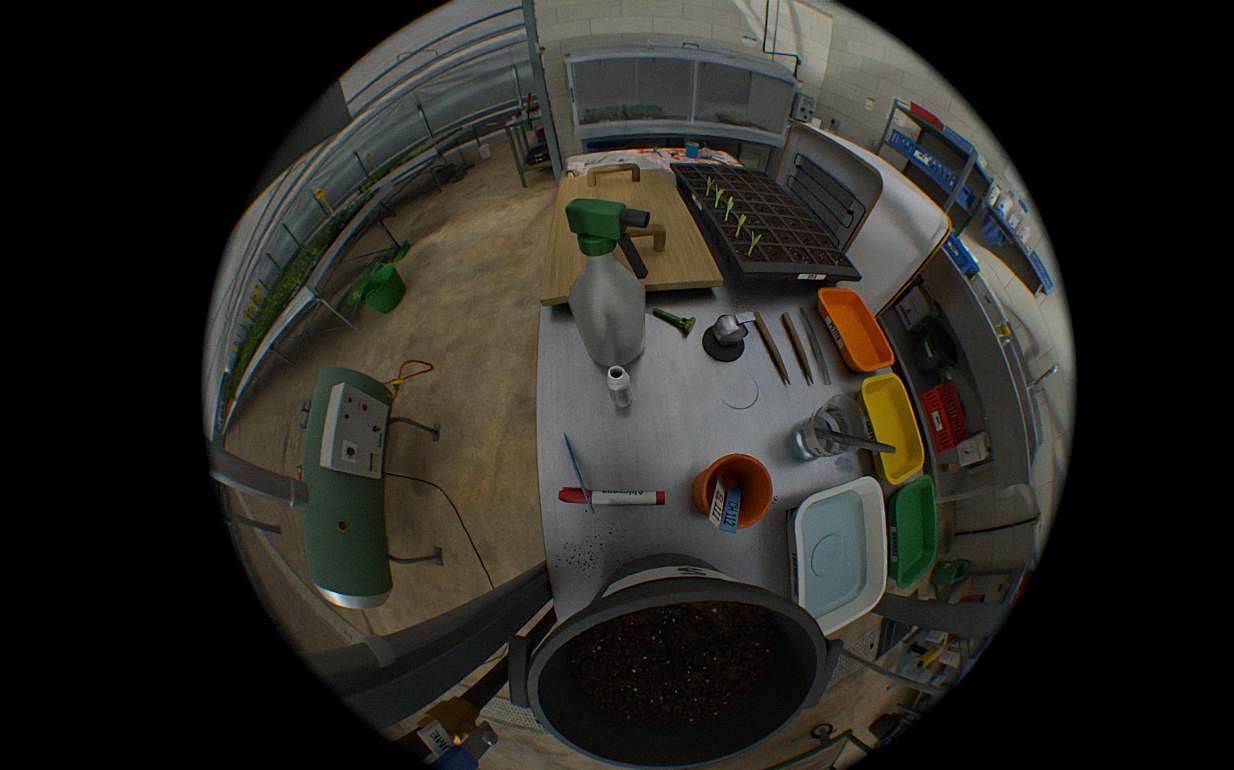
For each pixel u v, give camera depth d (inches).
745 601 4.58
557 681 4.49
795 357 15.50
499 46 60.19
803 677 3.48
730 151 77.53
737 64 28.40
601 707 4.57
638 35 29.28
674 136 54.55
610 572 11.00
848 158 17.36
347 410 23.66
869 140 36.50
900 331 47.63
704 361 15.46
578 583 10.73
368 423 27.97
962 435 31.59
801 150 24.55
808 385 14.70
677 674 5.56
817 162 22.90
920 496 10.70
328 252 36.15
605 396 14.70
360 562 18.38
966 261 19.18
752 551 11.14
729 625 6.23
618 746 2.66
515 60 89.01
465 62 65.04
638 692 5.21
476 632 4.64
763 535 11.44
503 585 7.80
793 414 14.00
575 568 11.06
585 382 15.07
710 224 18.41
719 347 15.29
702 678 5.38
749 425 13.84
